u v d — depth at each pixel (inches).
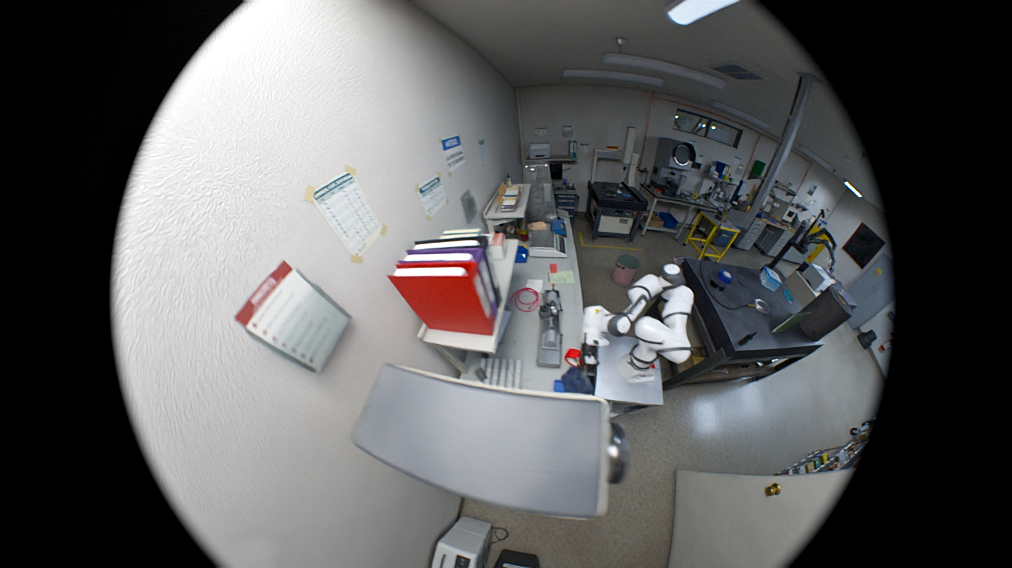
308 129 7.88
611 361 35.68
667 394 54.13
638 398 29.61
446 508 32.03
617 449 8.55
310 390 10.76
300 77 5.09
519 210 49.03
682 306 23.39
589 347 30.41
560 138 103.28
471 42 24.88
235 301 5.71
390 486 17.56
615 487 39.15
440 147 26.78
